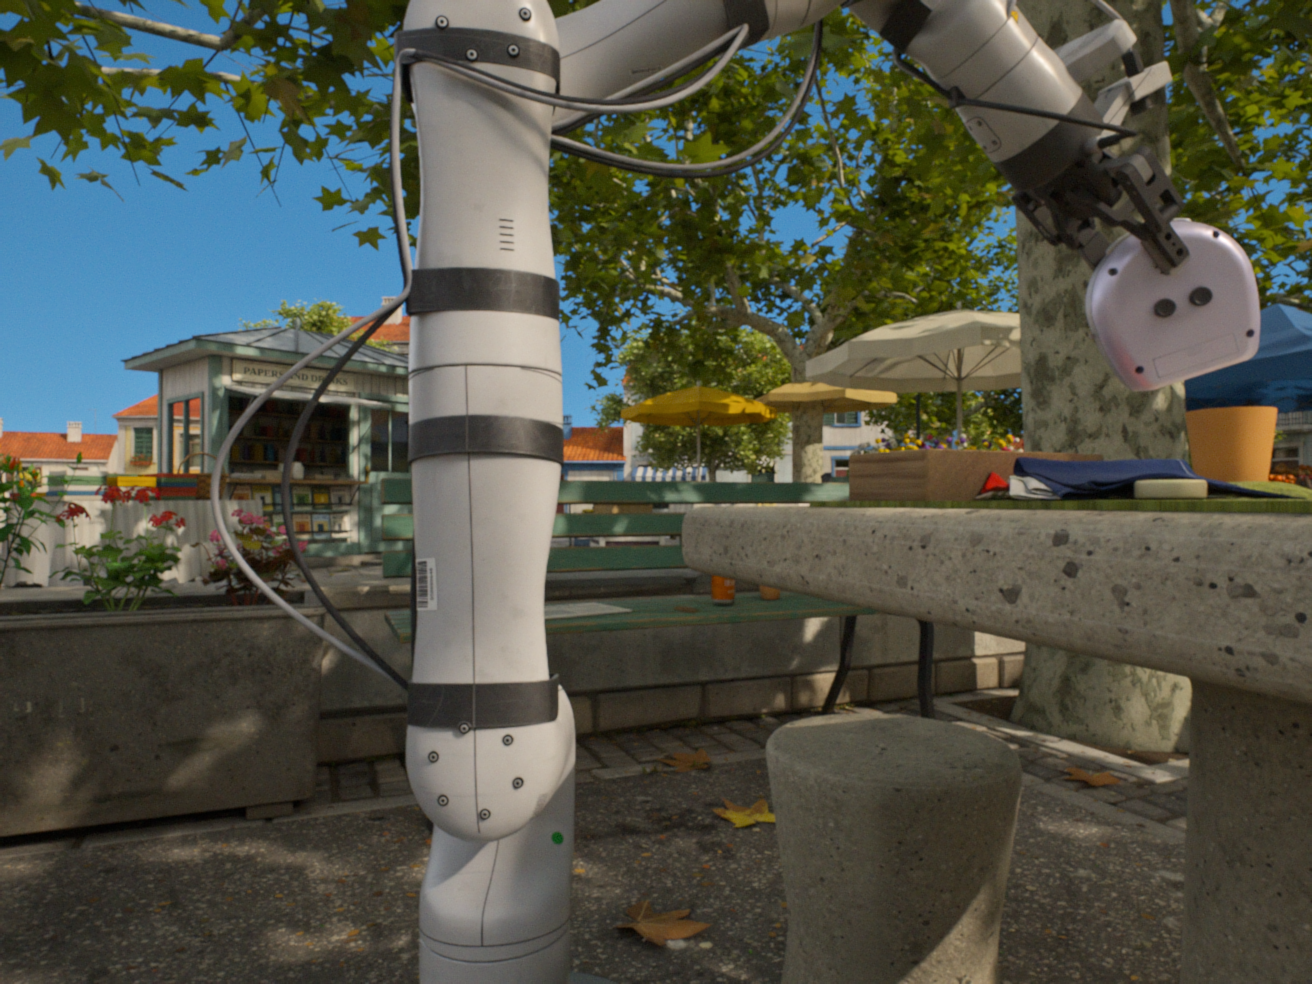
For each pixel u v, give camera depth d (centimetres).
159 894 159.3
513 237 48.1
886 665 314.4
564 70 56.1
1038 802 208.2
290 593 228.7
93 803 182.3
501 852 52.5
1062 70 60.8
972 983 95.7
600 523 255.9
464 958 48.0
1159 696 255.2
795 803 99.4
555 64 49.5
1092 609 32.4
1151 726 253.3
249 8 264.3
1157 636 29.8
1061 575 33.9
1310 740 48.6
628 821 196.0
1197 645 28.4
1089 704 262.5
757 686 291.6
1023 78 60.1
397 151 47.5
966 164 583.2
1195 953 56.3
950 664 324.4
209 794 190.9
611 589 271.3
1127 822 195.1
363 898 157.9
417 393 48.7
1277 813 50.0
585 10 56.8
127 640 183.8
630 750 252.7
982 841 93.7
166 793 187.6
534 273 48.7
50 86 318.8
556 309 50.8
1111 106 64.0
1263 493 48.9
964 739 107.6
